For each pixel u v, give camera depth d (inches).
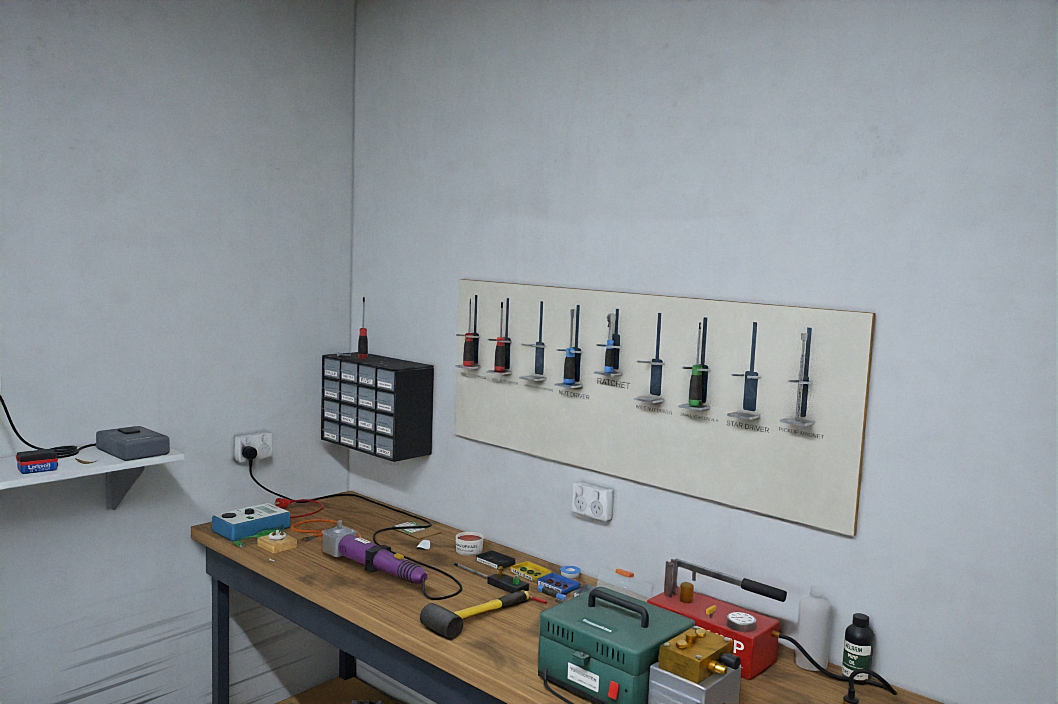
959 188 68.78
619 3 89.25
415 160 111.79
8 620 93.55
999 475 68.14
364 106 118.05
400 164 113.81
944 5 68.68
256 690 118.04
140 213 99.36
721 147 82.51
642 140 88.42
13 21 87.75
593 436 94.22
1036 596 66.93
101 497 99.56
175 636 108.28
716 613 78.26
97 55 94.06
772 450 80.22
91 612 100.13
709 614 77.31
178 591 107.93
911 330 71.91
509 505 104.35
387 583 91.94
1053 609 66.21
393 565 90.14
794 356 78.21
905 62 70.91
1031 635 67.34
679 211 86.03
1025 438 66.76
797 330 77.86
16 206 89.78
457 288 108.04
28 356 92.18
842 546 77.02
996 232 67.21
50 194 92.07
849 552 76.62
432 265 110.87
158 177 100.45
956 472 70.26
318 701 119.50
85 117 93.83
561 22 94.45
